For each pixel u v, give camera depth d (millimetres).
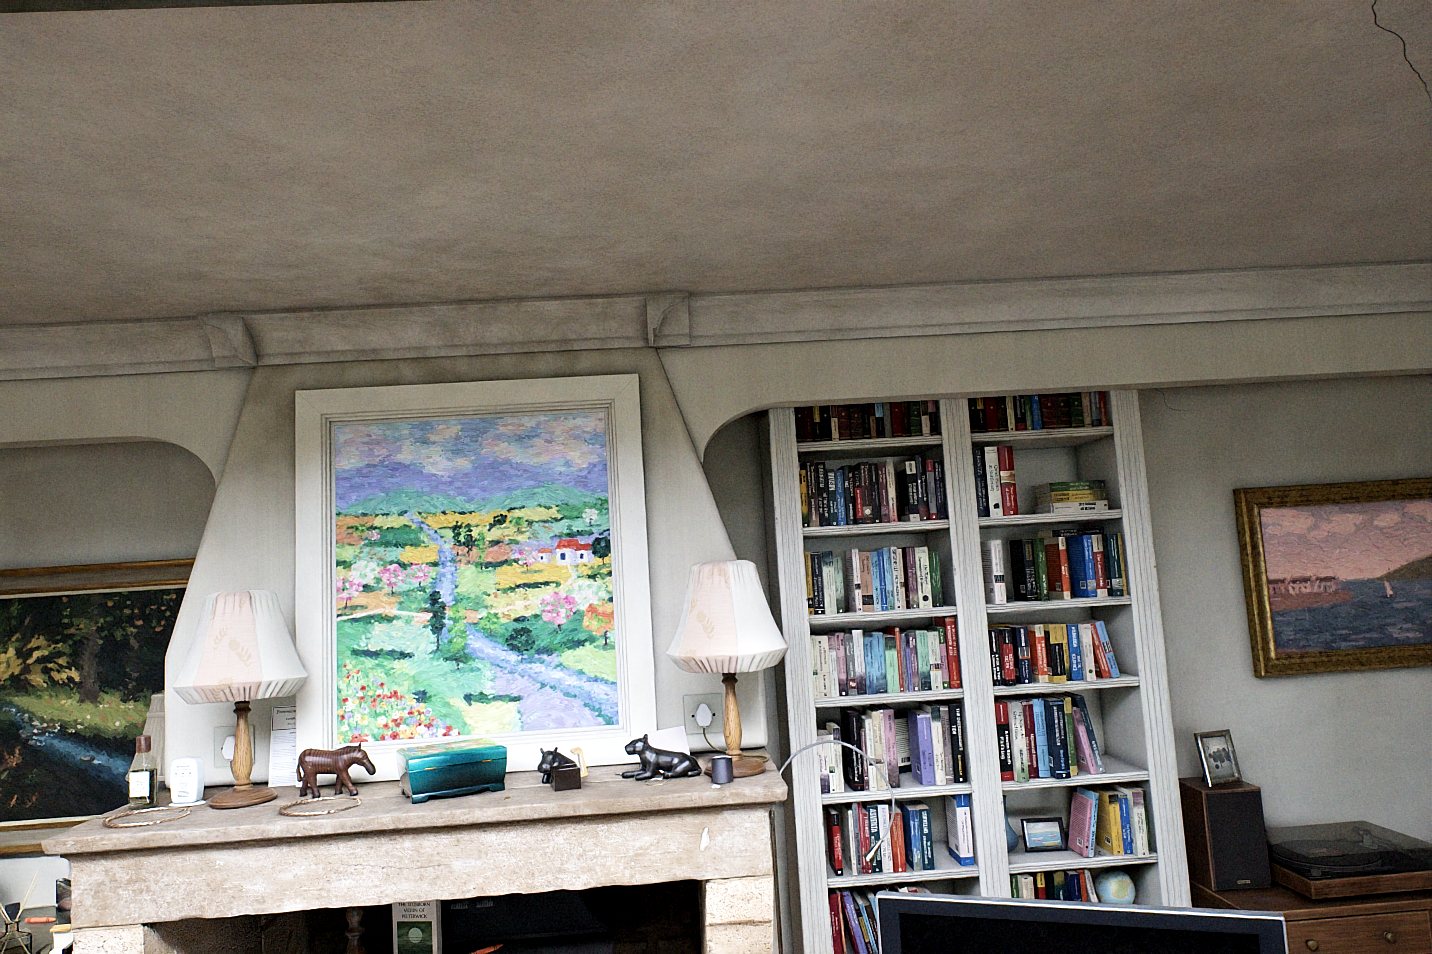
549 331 2952
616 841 2390
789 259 2665
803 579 3164
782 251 2595
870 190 2213
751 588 2563
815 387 3038
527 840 2381
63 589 3346
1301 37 1658
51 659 3336
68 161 1833
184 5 1366
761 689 2908
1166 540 3581
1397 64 1773
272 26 1445
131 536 3410
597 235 2392
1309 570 3578
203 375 2954
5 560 3382
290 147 1832
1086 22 1570
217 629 2531
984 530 3541
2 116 1655
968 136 1964
